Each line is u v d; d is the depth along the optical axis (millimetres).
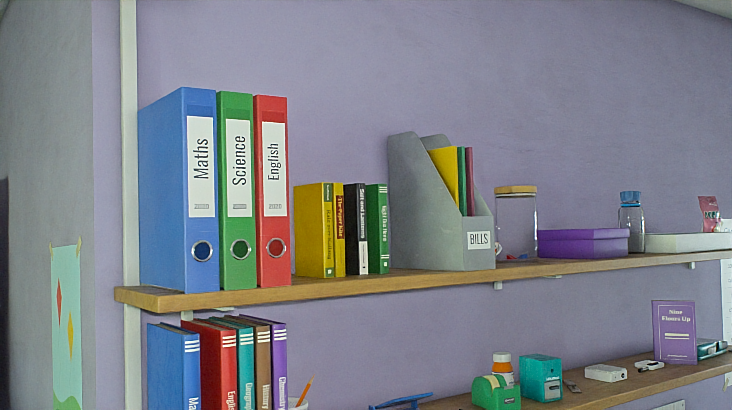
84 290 1199
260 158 1052
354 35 1470
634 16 2101
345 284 1129
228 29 1296
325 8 1429
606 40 2009
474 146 1668
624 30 2066
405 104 1545
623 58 2056
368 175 1474
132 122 1165
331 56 1432
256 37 1330
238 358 1045
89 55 1163
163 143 1054
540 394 1506
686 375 1730
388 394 1479
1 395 2259
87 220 1178
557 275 1524
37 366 1634
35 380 1659
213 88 1272
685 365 1848
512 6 1773
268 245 1052
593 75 1964
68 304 1313
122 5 1165
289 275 1073
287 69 1368
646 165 2102
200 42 1261
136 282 1157
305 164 1382
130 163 1160
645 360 1873
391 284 1186
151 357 1123
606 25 2013
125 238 1150
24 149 1808
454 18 1648
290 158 1362
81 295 1220
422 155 1397
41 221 1581
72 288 1281
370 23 1497
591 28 1969
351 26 1466
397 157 1468
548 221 1818
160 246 1068
